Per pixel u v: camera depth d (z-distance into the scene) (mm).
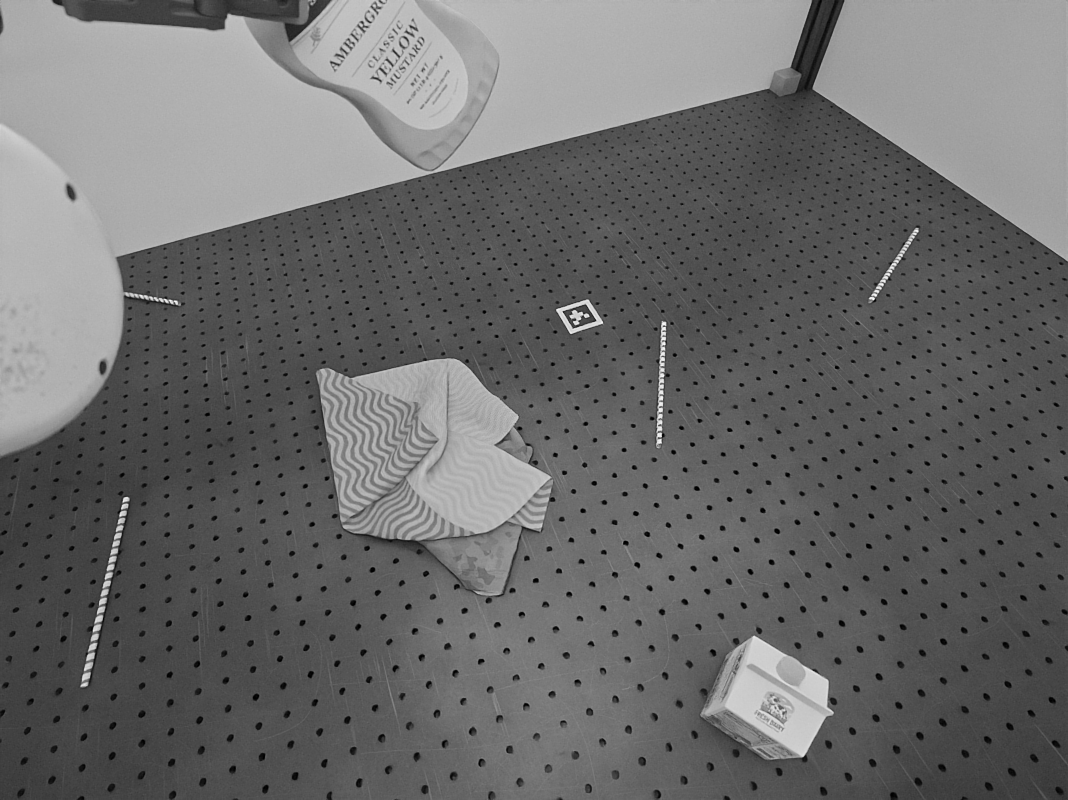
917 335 710
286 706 487
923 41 865
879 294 755
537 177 946
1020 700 467
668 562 550
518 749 462
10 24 617
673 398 666
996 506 570
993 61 784
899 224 840
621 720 472
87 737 477
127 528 593
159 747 471
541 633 516
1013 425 626
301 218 904
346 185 922
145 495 616
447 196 924
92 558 574
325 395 656
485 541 553
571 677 493
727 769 448
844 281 772
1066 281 757
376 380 698
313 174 886
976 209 856
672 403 662
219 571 561
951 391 657
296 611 535
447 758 460
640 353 709
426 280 805
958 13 805
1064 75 713
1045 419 629
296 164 864
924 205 865
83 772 462
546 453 628
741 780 443
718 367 691
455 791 446
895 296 752
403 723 476
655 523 575
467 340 733
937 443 617
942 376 670
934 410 642
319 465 630
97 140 737
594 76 941
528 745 463
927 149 918
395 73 321
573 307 761
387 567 558
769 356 698
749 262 802
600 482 604
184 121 760
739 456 617
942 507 572
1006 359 682
